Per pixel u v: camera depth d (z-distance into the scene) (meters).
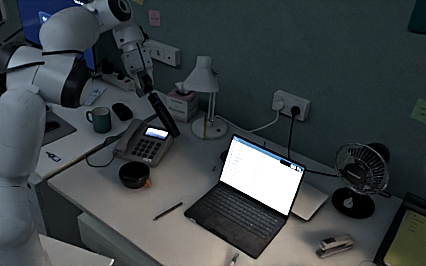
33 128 0.855
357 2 1.383
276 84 1.732
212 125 1.858
